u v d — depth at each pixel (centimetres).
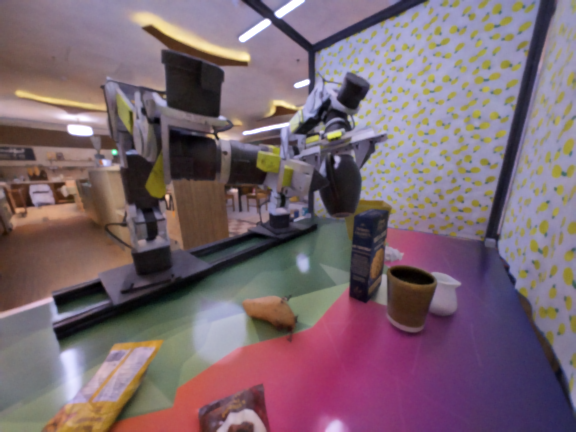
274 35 273.1
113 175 209.2
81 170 831.8
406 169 95.6
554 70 53.2
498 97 73.0
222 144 25.0
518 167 68.3
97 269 231.1
